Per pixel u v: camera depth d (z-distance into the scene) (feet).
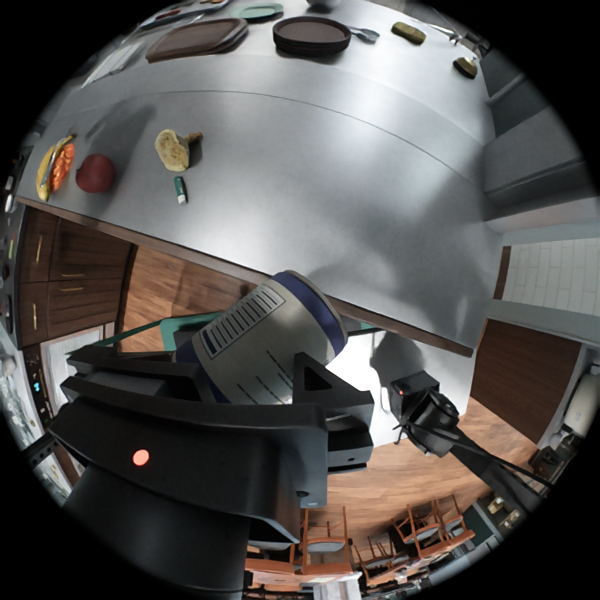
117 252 3.071
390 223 0.783
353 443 0.228
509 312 3.107
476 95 0.827
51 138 0.595
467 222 0.788
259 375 0.334
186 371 0.186
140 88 0.638
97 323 2.921
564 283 1.918
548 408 1.626
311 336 0.371
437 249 0.798
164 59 0.703
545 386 1.896
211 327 0.383
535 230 0.667
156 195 0.741
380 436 1.419
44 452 0.408
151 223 0.754
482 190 0.768
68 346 2.190
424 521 4.523
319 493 0.172
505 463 0.411
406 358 1.350
